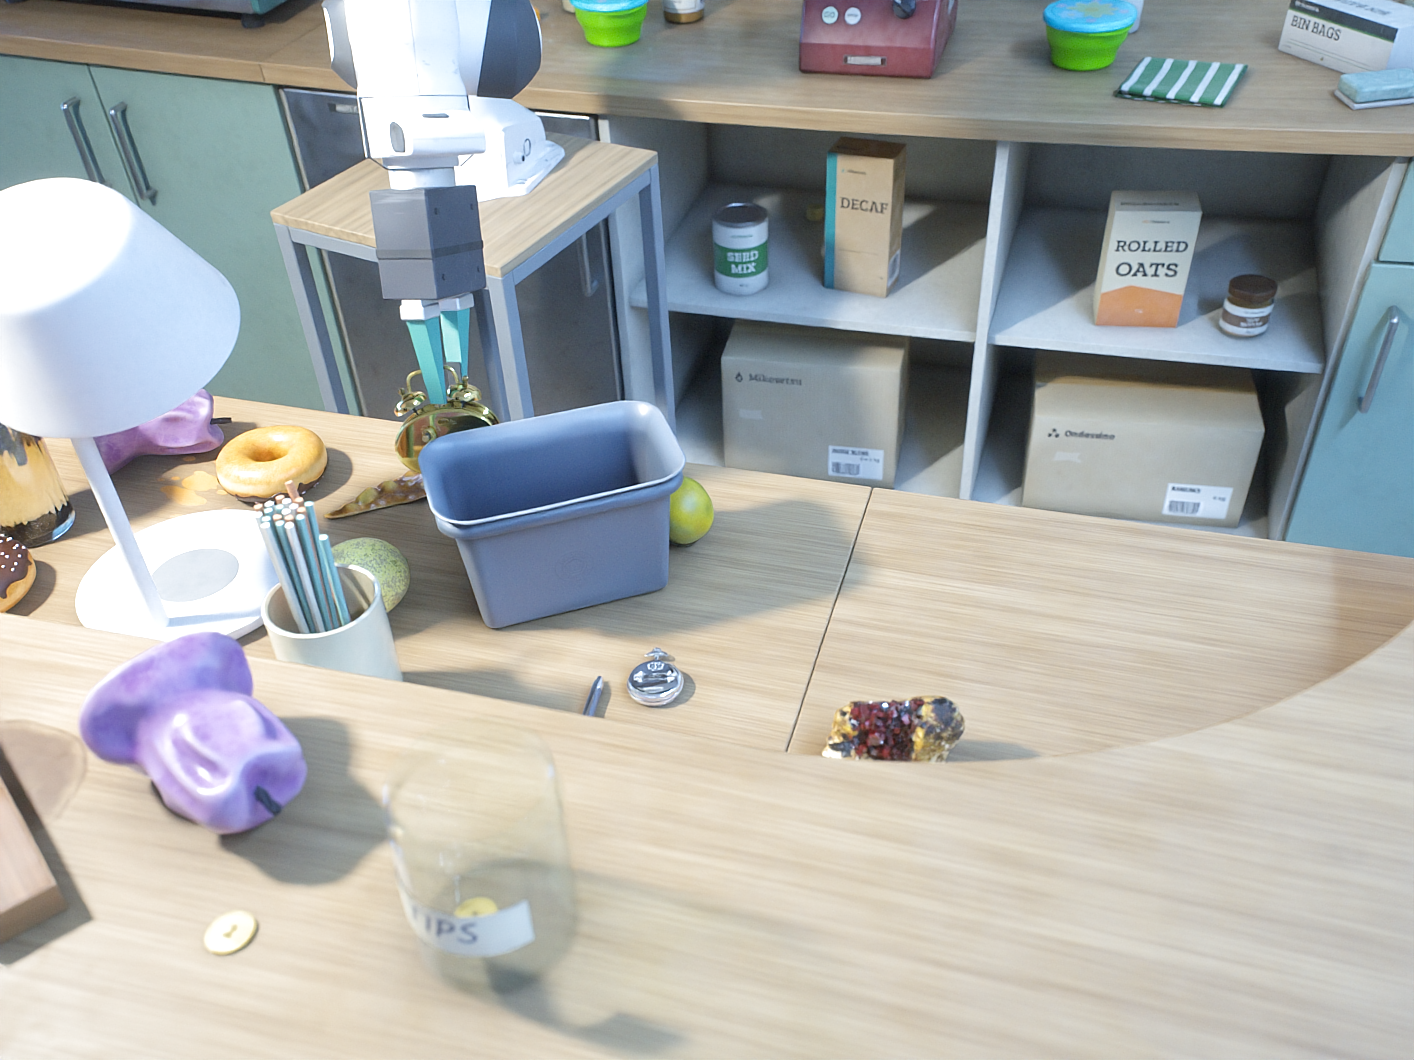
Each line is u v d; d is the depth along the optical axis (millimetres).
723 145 2808
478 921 658
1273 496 2464
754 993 694
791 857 760
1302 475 2282
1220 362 2219
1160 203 2191
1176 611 1134
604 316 2456
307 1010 699
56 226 973
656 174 1954
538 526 1084
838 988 695
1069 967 701
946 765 811
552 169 1902
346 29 1116
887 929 721
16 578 1181
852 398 2489
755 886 746
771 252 2584
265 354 2751
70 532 1281
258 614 1150
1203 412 2387
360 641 991
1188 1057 663
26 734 864
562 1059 670
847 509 1265
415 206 1099
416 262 1114
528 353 2559
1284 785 793
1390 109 1949
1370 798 784
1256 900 731
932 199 2740
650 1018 685
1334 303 2197
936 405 2843
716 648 1117
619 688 1084
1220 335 2261
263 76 2336
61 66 2467
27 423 998
